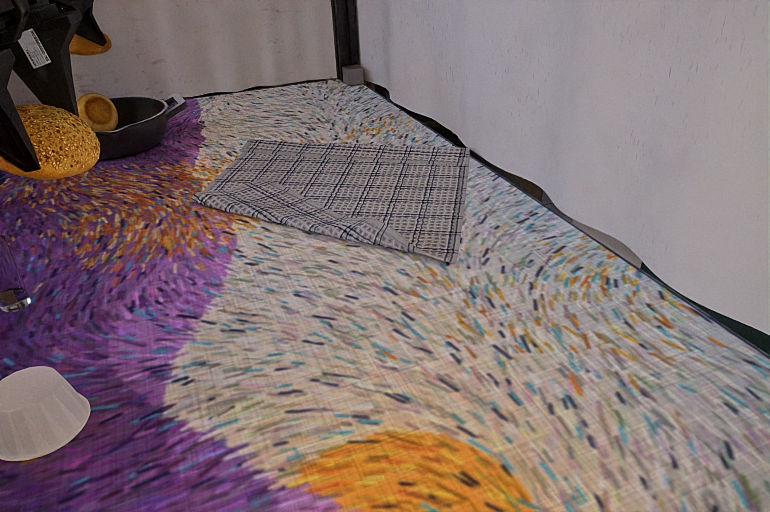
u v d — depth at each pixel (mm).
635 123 631
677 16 551
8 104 364
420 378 508
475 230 730
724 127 514
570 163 727
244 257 695
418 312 589
